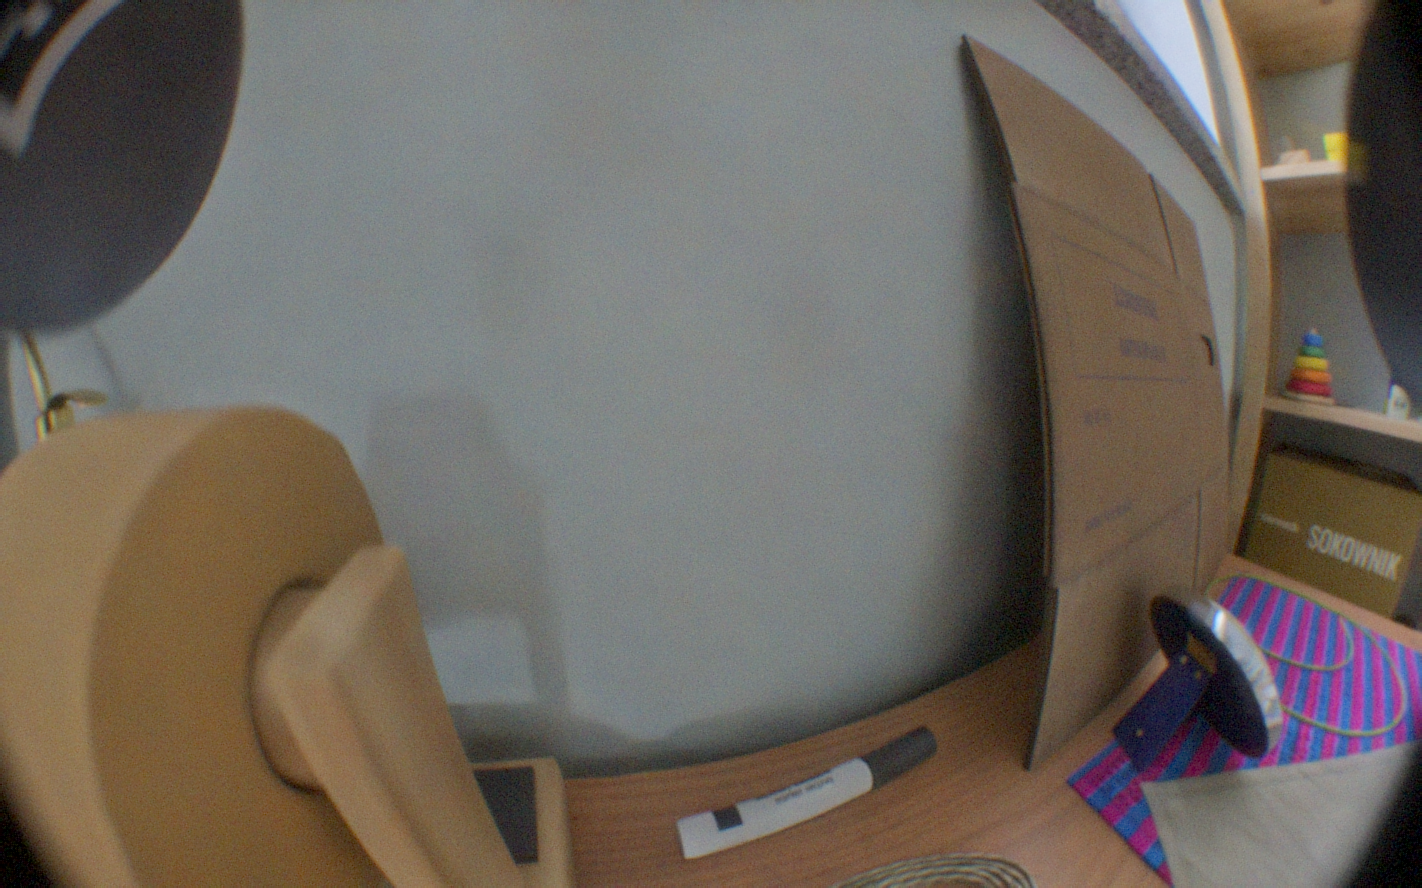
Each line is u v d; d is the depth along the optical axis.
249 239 0.113
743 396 0.174
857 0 0.158
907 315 0.187
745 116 0.157
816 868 0.116
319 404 0.133
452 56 0.125
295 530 0.055
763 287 0.169
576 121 0.142
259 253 0.116
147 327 0.099
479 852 0.065
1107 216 0.181
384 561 0.063
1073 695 0.141
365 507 0.085
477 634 0.162
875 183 0.174
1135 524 0.162
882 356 0.187
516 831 0.104
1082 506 0.147
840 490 0.192
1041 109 0.173
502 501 0.157
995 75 0.164
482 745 0.170
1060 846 0.092
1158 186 0.225
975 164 0.187
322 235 0.124
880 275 0.181
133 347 0.096
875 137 0.171
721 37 0.149
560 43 0.135
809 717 0.214
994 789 0.133
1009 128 0.160
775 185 0.164
